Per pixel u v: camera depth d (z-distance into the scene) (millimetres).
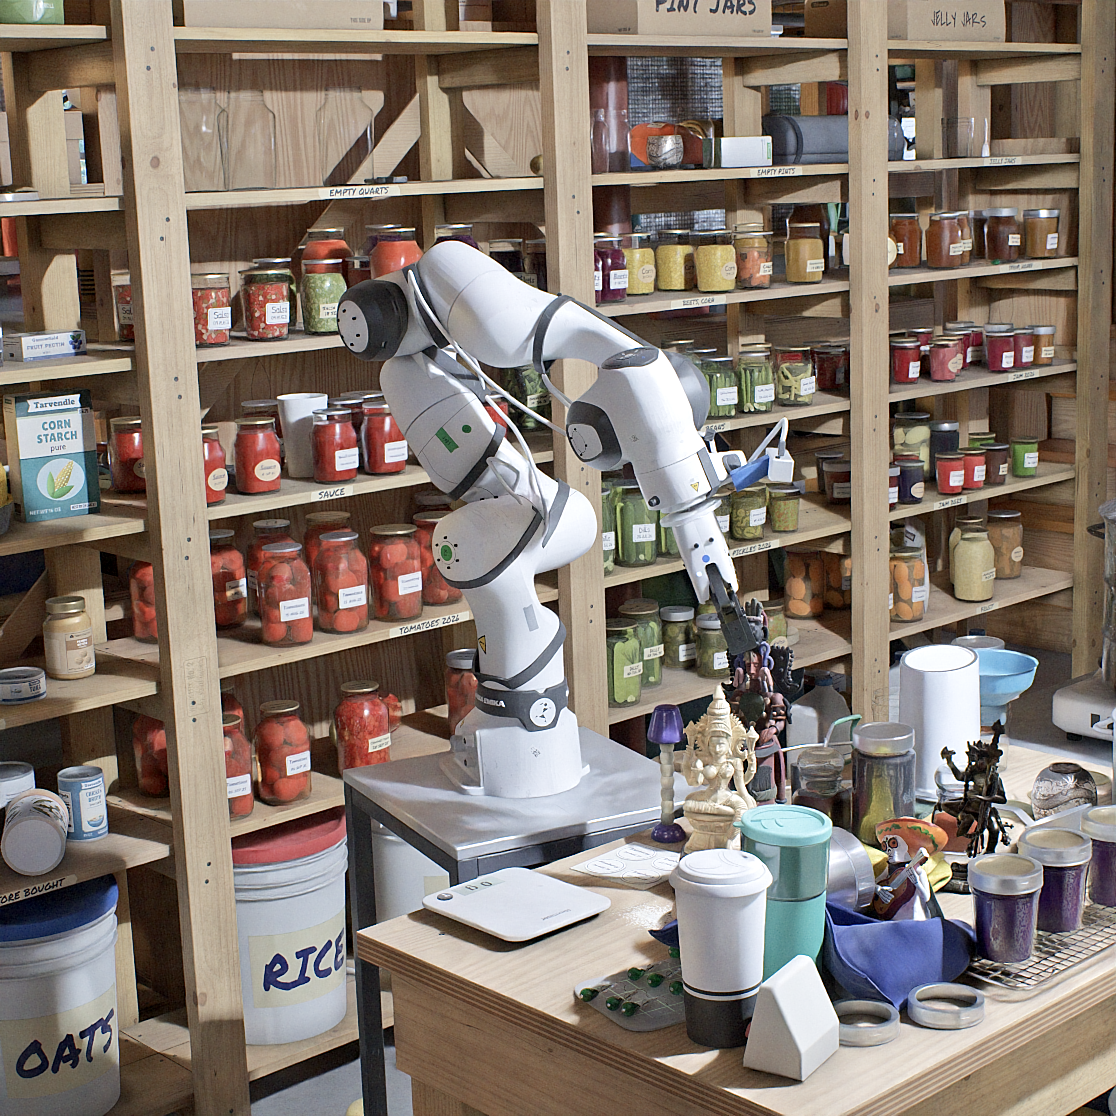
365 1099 2819
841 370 4531
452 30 3901
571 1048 1921
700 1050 1849
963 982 1977
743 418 4137
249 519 3919
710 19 3942
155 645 3503
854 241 4280
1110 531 2634
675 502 2261
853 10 4182
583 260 3721
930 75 5208
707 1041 1853
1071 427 7332
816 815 1940
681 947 1856
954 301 7047
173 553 3196
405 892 3809
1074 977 1979
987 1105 1926
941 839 2104
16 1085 3236
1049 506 7101
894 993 1923
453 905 2182
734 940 1823
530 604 2541
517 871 2279
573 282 3711
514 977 2029
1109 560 2645
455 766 2699
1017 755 2699
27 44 3113
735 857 1859
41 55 3264
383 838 3798
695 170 3977
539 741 2585
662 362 2252
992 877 1939
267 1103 3636
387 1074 3736
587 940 2118
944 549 7038
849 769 2666
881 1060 1815
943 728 2446
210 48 3405
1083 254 4876
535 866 4590
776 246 10891
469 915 2152
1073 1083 2030
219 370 3671
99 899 3266
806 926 1909
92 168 3635
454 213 3920
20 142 3316
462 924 2175
